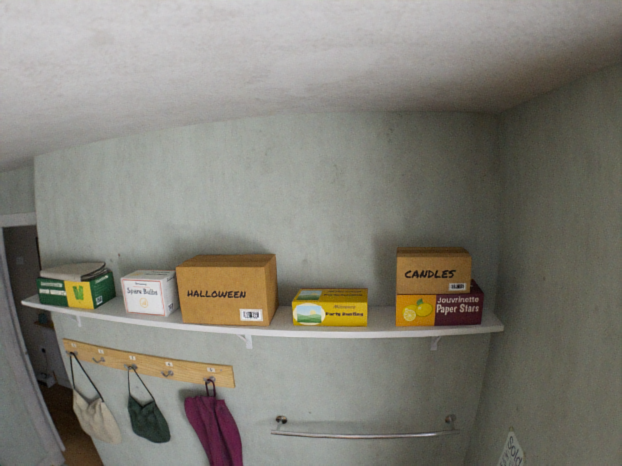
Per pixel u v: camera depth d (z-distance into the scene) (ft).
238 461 4.012
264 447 4.205
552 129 2.126
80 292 3.599
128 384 4.239
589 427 1.424
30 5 0.698
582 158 1.763
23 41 0.915
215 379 4.048
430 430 3.854
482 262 3.491
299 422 4.063
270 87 2.395
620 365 1.274
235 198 3.748
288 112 3.422
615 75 1.242
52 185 4.096
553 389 2.008
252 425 4.167
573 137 1.843
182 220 3.870
